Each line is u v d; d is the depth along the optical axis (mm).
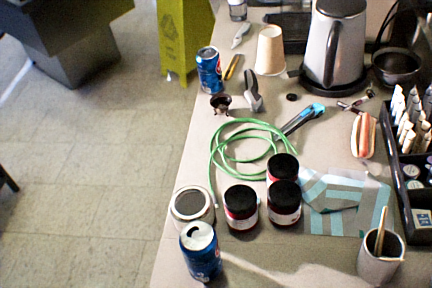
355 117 951
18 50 3127
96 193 2039
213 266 664
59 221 1939
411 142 770
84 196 2033
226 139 941
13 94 2718
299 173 842
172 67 2580
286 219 731
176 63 2512
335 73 966
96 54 2708
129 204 1969
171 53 2504
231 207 710
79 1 2183
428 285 658
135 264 1740
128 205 1966
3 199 2071
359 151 833
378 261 611
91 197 2024
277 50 1052
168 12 2338
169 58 2546
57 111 2540
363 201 772
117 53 2846
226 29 1290
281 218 731
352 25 887
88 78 2740
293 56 1149
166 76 2685
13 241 1883
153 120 2390
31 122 2488
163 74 2701
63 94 2660
